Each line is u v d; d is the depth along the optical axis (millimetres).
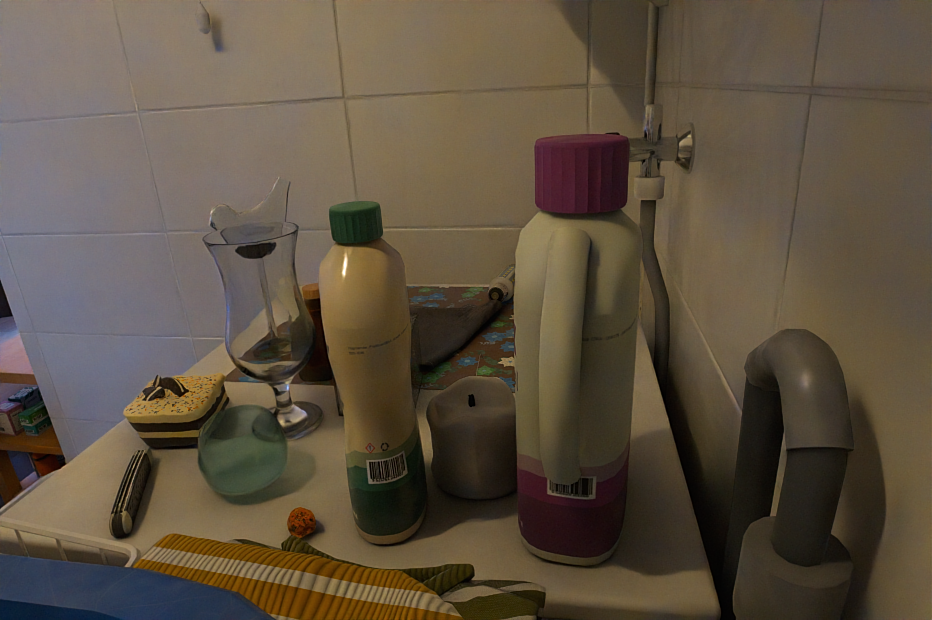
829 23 306
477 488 439
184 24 1058
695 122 645
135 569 133
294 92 1073
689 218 676
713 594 351
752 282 440
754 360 292
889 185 248
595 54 967
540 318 319
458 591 292
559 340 294
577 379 299
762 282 417
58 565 134
